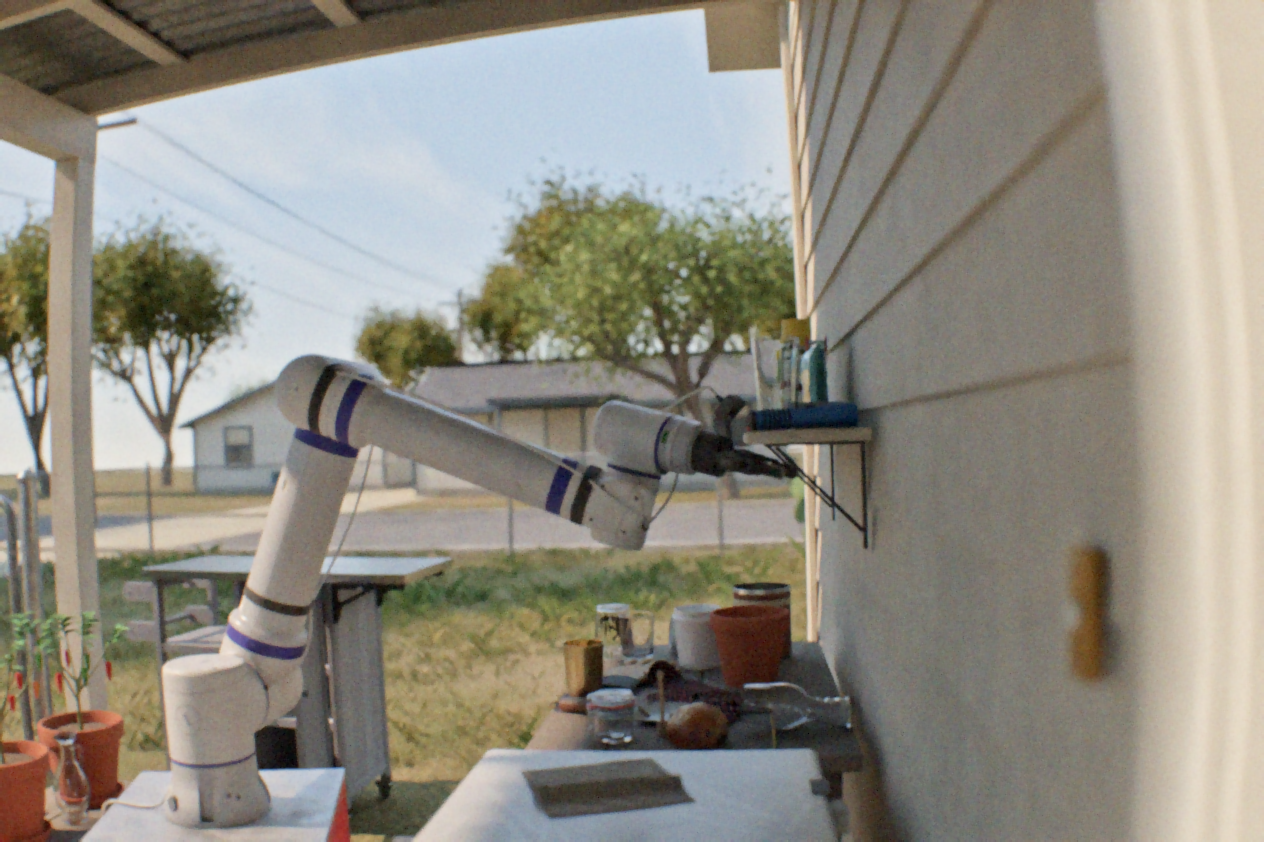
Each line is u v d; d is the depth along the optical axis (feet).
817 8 6.725
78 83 8.664
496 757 4.735
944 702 3.436
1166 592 1.359
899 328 4.233
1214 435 1.226
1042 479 2.226
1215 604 1.222
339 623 10.788
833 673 7.913
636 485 5.318
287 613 6.004
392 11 8.218
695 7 7.854
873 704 5.390
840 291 6.511
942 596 3.449
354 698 11.020
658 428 5.670
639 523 5.236
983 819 2.745
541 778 4.390
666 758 4.639
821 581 8.719
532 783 4.315
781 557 35.202
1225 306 1.226
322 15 8.074
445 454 5.400
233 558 12.136
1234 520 1.220
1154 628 1.402
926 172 3.420
